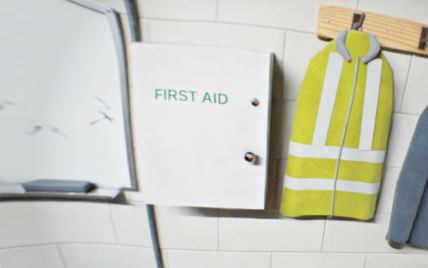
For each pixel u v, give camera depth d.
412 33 0.875
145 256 1.087
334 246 1.205
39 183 0.849
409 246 1.268
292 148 0.917
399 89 0.966
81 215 0.973
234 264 1.165
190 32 0.796
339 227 1.168
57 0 0.723
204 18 0.787
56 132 0.837
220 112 0.765
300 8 0.819
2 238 0.973
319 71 0.811
